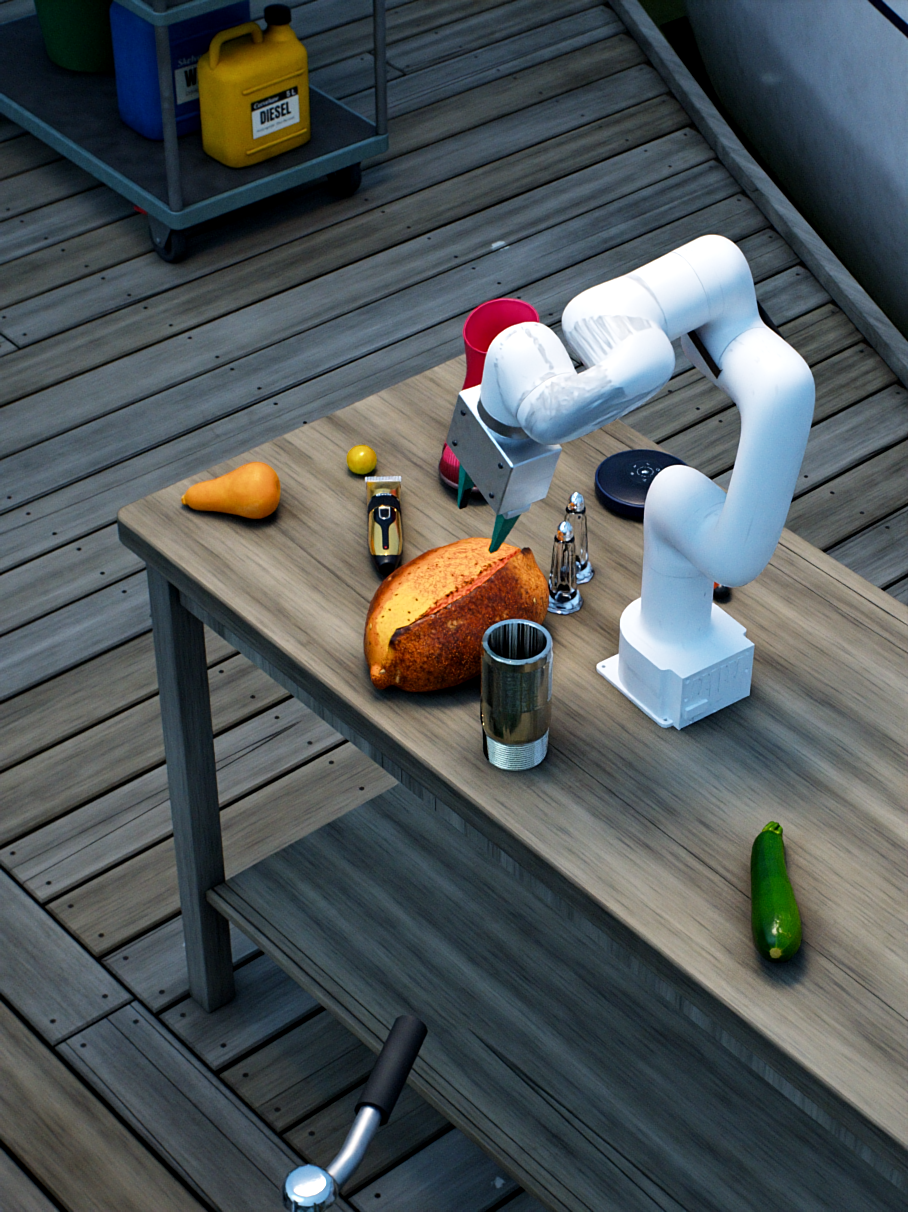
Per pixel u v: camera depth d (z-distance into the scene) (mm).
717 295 2531
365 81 5804
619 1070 3259
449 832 3578
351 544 3056
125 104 5195
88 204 5317
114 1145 3425
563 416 2447
